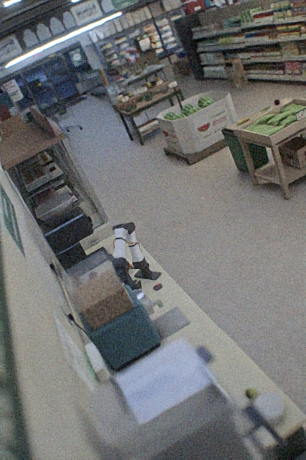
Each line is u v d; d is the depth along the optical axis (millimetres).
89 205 4484
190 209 5266
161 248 4742
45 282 2198
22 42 13168
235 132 4978
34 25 13115
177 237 4811
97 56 18665
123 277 2438
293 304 3224
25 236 2472
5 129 7565
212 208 5069
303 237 3892
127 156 8140
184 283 4028
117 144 9176
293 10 7097
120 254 2458
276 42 7940
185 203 5460
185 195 5662
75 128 12694
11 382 596
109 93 13987
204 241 4520
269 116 4740
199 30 10462
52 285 2436
